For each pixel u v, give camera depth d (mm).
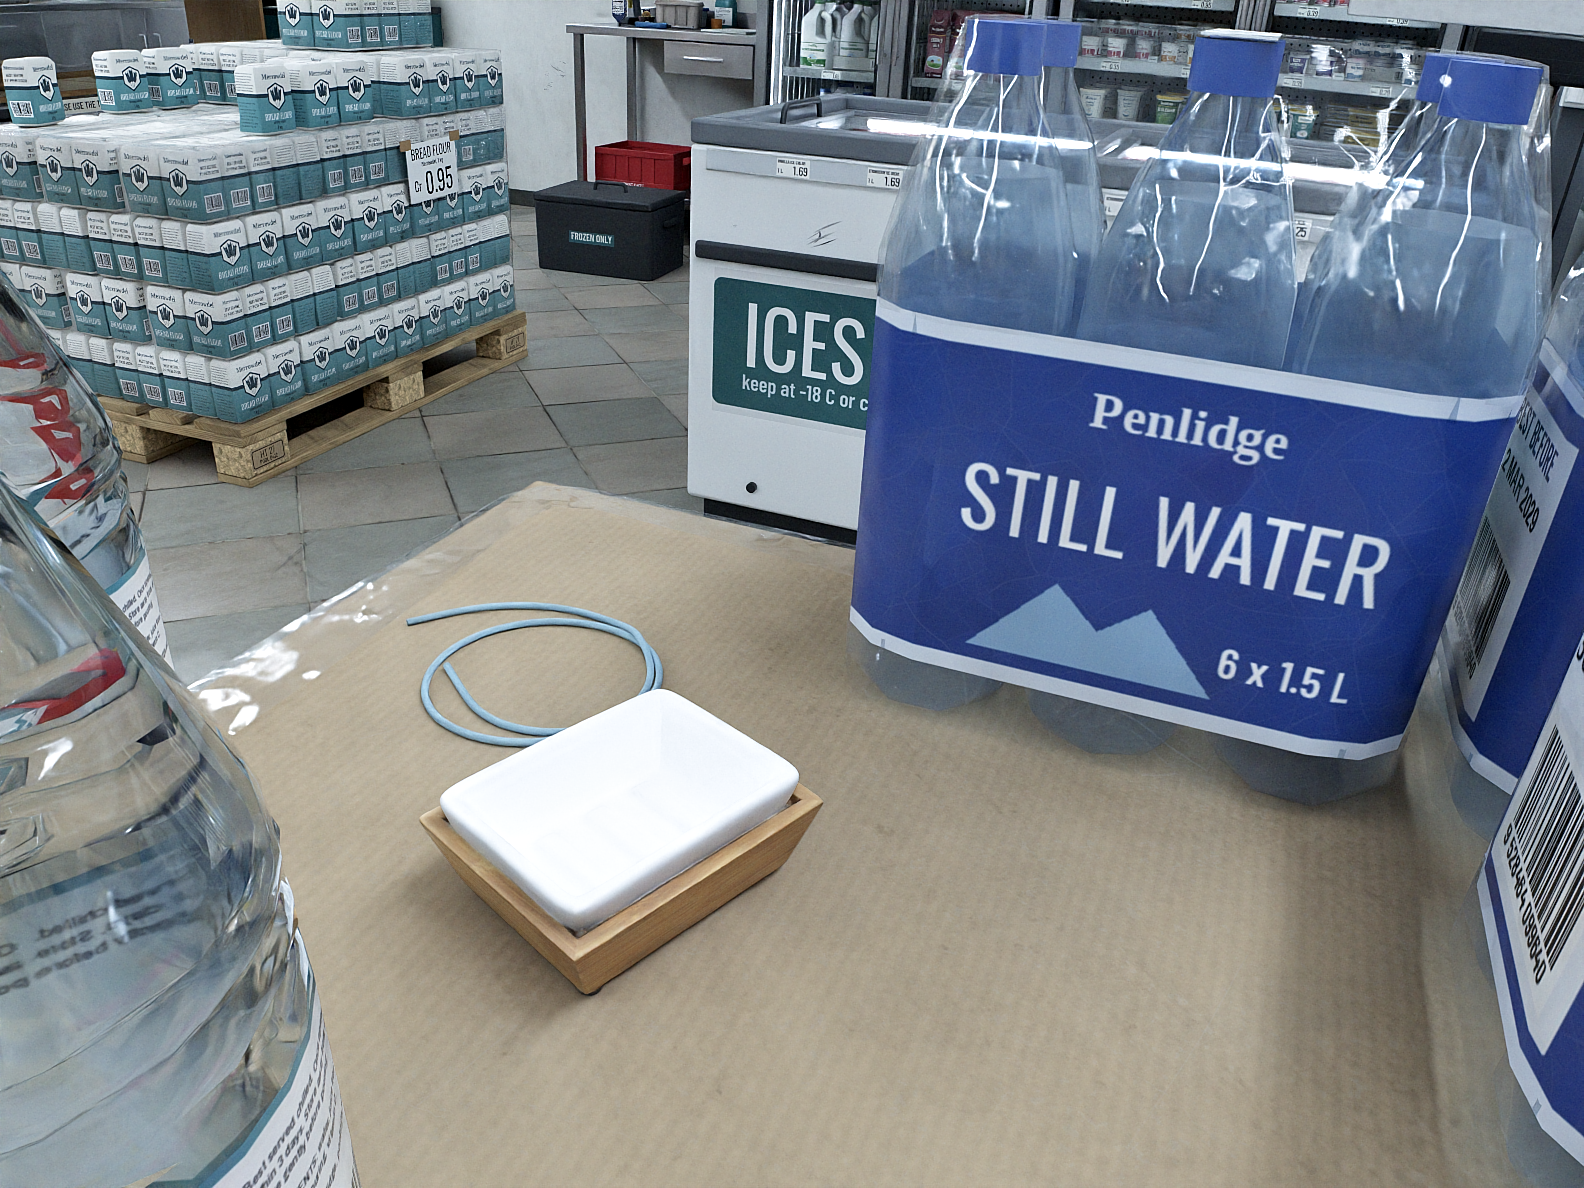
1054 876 477
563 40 5463
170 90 2963
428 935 431
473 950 426
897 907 457
